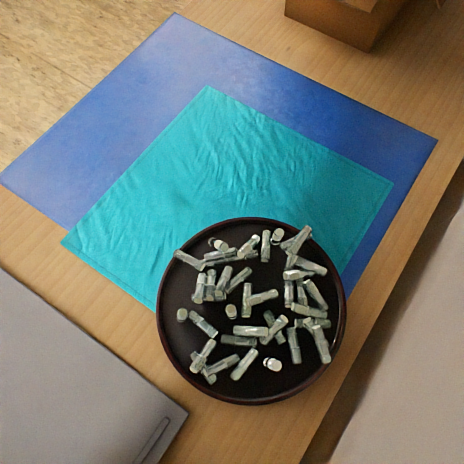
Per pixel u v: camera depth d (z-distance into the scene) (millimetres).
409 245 471
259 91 570
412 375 337
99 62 837
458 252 416
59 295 447
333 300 436
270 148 528
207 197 497
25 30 872
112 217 486
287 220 484
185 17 633
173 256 439
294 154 524
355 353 420
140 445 372
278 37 615
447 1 642
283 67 589
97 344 411
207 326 413
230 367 408
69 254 467
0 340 413
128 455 369
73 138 537
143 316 437
